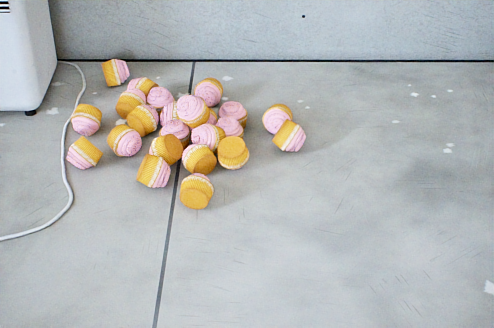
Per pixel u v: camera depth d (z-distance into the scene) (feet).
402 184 5.278
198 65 6.567
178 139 5.441
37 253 4.780
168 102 5.892
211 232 4.916
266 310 4.395
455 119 5.890
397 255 4.735
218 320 4.340
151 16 6.390
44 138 5.746
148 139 5.723
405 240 4.840
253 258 4.727
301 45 6.504
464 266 4.655
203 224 4.976
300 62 6.590
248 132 5.781
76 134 5.783
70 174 5.401
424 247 4.789
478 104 6.051
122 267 4.677
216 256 4.744
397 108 6.018
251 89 6.257
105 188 5.275
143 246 4.820
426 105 6.047
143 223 4.989
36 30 5.800
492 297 4.456
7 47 5.620
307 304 4.428
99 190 5.259
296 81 6.348
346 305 4.419
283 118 5.632
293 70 6.487
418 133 5.750
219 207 5.107
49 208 5.116
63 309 4.416
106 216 5.047
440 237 4.858
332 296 4.475
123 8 6.357
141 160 5.521
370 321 4.324
